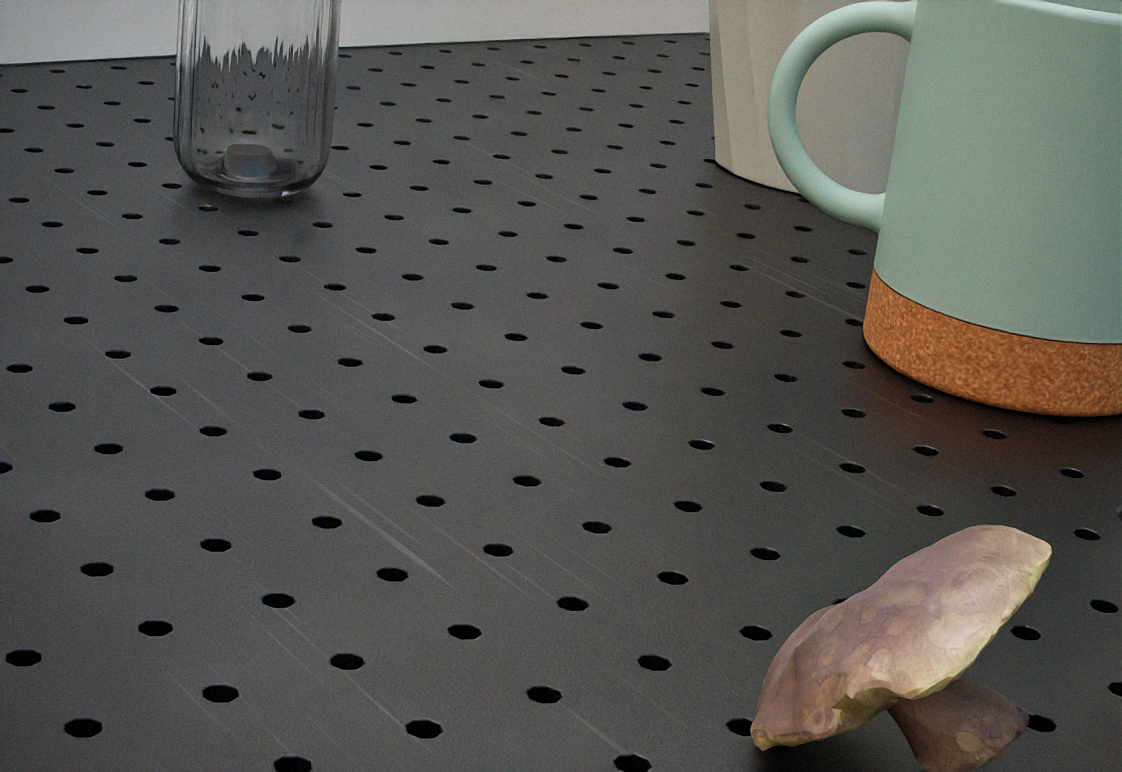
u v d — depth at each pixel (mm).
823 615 318
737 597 384
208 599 359
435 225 592
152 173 612
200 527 386
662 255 589
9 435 416
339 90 742
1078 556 419
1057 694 361
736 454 451
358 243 567
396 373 475
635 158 694
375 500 407
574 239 595
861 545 413
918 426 481
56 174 600
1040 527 432
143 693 326
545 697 345
